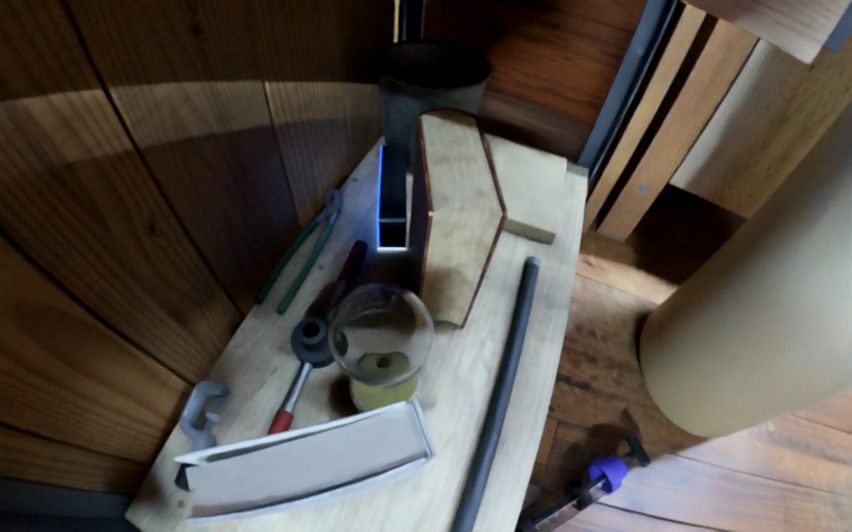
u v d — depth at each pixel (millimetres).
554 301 558
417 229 426
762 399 464
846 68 415
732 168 681
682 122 667
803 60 132
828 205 325
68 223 233
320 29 468
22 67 156
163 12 244
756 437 659
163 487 353
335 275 556
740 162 662
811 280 352
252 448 216
